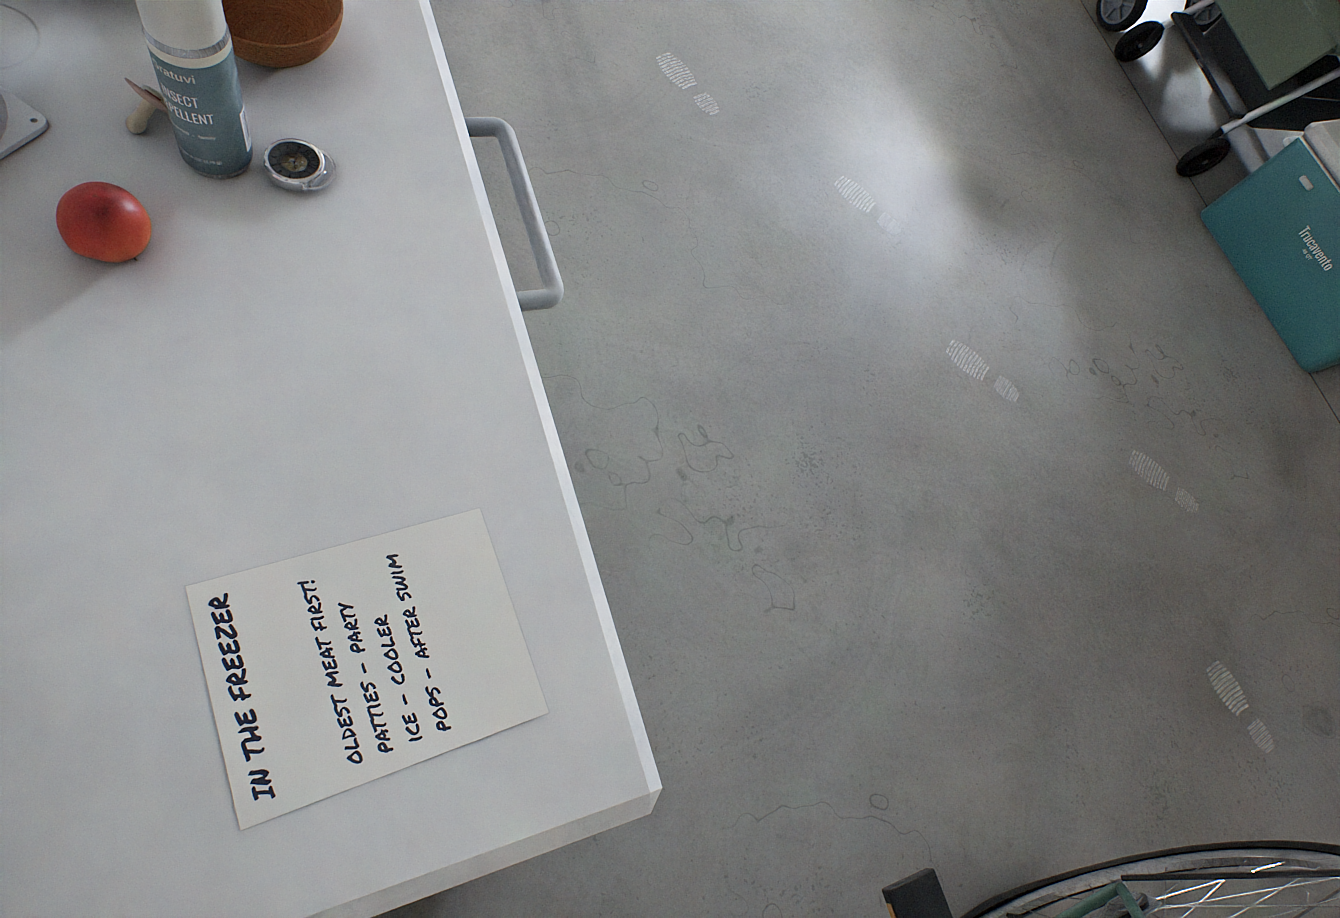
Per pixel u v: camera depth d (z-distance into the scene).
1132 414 2.139
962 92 2.463
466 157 0.750
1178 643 1.887
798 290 1.959
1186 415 2.200
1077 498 1.967
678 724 1.470
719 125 2.097
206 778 0.504
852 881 1.454
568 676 0.593
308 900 0.495
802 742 1.526
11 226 0.599
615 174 1.929
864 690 1.605
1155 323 2.312
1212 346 2.349
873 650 1.645
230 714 0.520
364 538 0.588
